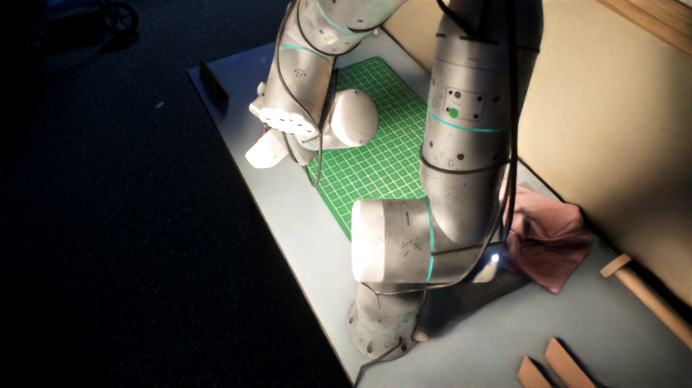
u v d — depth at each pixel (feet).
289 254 3.255
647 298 2.926
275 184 3.648
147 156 6.979
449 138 1.503
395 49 4.777
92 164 6.871
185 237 6.091
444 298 3.057
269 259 5.895
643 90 2.662
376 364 2.787
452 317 2.975
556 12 2.975
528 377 2.702
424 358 2.812
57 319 5.383
